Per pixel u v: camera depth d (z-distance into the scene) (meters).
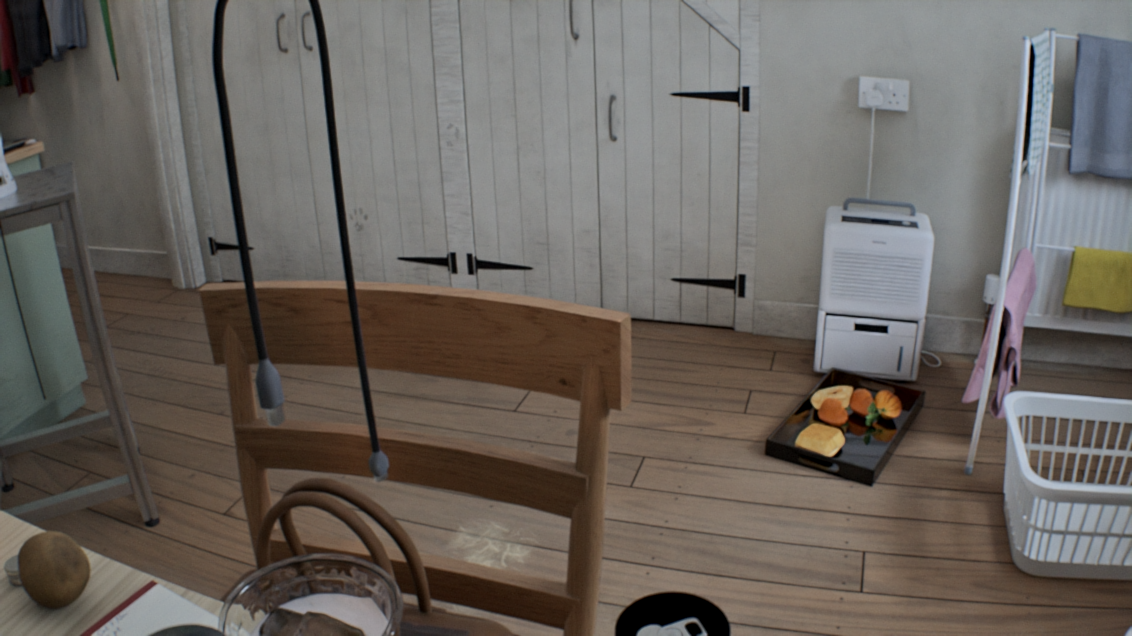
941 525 1.744
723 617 0.358
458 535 1.821
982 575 1.572
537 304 0.710
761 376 2.457
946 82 2.244
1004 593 1.510
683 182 2.623
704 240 2.674
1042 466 1.909
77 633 0.508
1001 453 1.984
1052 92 2.014
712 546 1.752
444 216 2.931
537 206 2.808
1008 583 1.536
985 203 2.336
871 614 1.511
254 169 3.115
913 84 2.280
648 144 2.611
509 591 0.768
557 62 2.598
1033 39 1.613
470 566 0.790
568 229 2.805
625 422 2.251
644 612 0.369
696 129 2.546
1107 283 2.142
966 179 2.330
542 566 1.717
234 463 2.096
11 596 0.535
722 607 1.572
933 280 2.478
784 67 2.385
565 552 1.758
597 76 2.577
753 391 2.376
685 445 2.132
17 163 1.995
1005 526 1.711
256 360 0.802
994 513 1.760
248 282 0.427
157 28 2.916
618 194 2.705
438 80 2.739
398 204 2.973
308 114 2.946
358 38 2.772
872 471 1.893
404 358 0.776
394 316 0.761
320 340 0.787
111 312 3.119
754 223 2.597
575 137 2.676
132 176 3.334
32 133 3.464
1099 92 1.956
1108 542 1.591
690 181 2.615
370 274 3.121
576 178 2.728
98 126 3.300
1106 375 2.314
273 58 2.903
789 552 1.713
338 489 0.628
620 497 1.937
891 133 2.356
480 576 0.776
